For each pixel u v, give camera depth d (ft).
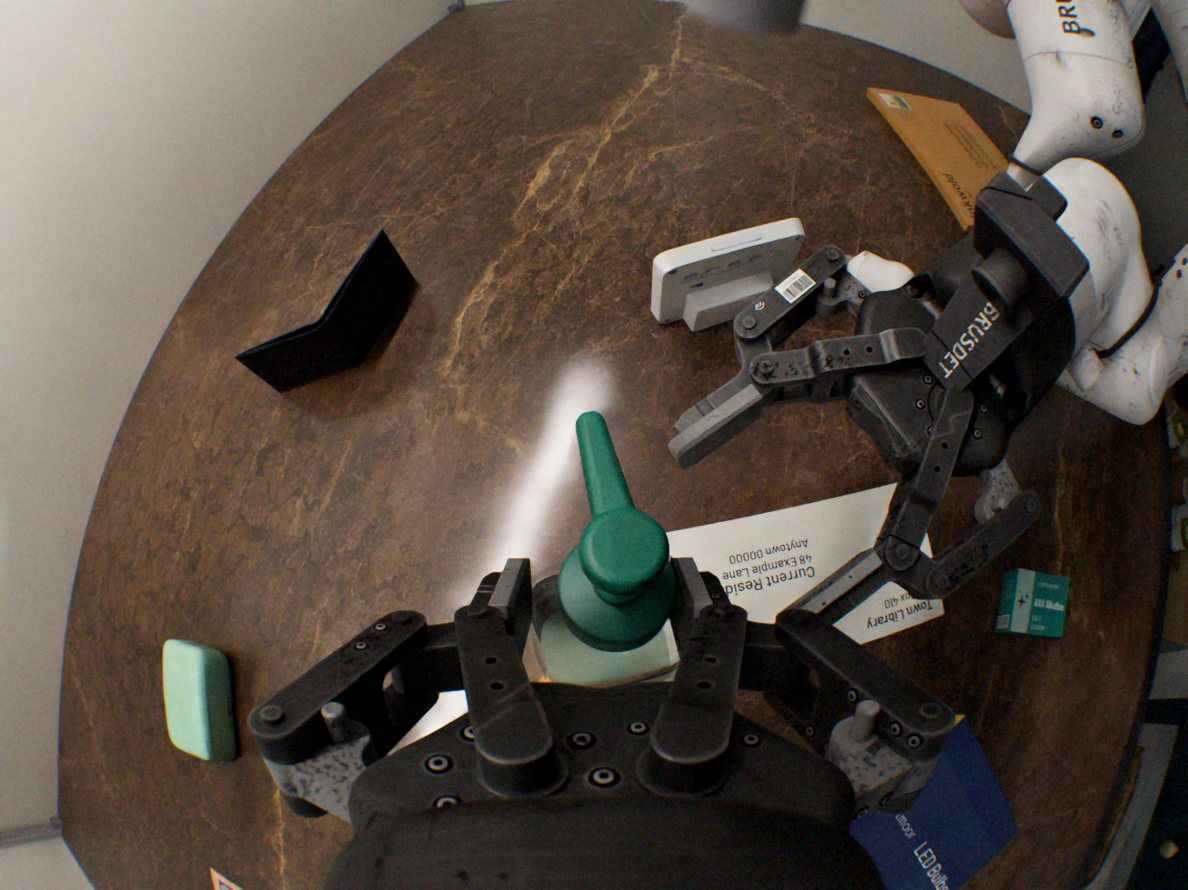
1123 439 1.044
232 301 1.692
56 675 1.162
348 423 1.393
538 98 1.853
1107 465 1.033
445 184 1.706
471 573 1.201
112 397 1.520
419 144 1.843
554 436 1.296
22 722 0.862
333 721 0.262
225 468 1.409
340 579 1.232
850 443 1.194
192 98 1.302
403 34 2.282
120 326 1.467
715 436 0.621
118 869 0.821
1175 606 1.683
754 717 1.006
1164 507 0.930
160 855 0.888
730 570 1.106
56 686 1.147
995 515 0.485
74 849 0.823
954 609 1.011
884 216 1.431
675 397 1.293
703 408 0.627
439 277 1.535
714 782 0.221
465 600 1.179
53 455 1.211
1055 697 0.849
